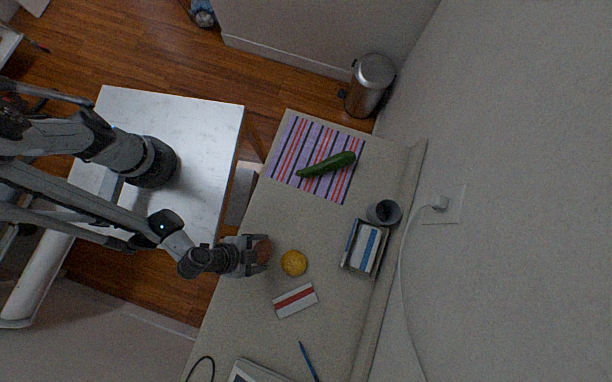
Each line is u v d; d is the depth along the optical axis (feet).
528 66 1.178
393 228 2.077
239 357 1.927
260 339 1.998
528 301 0.803
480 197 1.207
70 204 1.066
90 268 4.780
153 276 4.761
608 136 0.731
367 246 2.008
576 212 0.748
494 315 0.911
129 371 3.125
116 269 4.781
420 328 1.336
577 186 0.771
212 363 1.943
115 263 4.804
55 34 5.880
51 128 1.094
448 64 2.254
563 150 0.858
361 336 1.981
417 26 3.828
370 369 1.764
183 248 1.341
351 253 2.083
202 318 4.614
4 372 2.566
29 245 4.119
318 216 2.211
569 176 0.806
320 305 2.056
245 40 5.467
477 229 1.152
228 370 1.950
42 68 5.685
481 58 1.669
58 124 1.176
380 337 1.776
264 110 5.517
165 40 5.874
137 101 2.326
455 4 2.649
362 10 3.877
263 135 5.392
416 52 3.806
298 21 4.503
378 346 1.760
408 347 1.388
